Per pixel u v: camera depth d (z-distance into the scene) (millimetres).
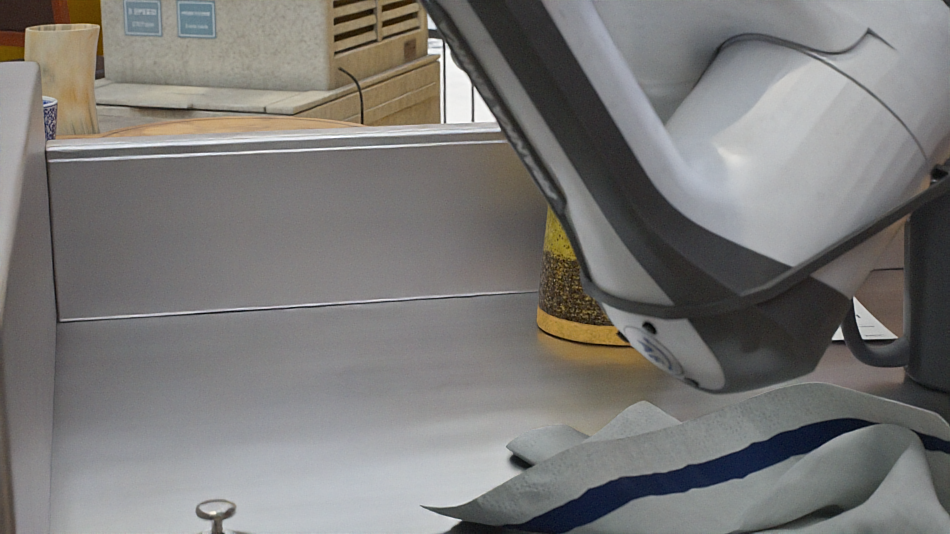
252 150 1080
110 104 3561
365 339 1051
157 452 862
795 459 792
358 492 809
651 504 743
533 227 1143
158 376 981
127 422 905
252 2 3364
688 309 600
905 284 960
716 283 594
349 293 1125
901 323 1081
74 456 856
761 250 600
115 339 1052
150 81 3476
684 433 786
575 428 894
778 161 607
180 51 3439
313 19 3332
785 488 739
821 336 619
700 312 599
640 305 613
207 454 859
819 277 610
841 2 616
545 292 1061
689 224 592
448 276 1138
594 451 750
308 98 3260
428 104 3866
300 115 3195
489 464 844
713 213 596
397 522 774
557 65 556
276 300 1115
